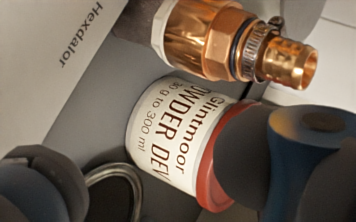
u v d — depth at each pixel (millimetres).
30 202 94
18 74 236
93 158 338
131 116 355
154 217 439
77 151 321
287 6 385
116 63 324
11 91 236
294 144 83
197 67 269
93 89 314
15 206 89
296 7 402
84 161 331
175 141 334
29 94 246
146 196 415
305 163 83
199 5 266
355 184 74
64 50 256
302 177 84
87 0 257
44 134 265
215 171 98
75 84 272
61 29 249
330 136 84
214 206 342
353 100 505
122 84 337
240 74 264
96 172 323
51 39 246
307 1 419
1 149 242
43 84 252
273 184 89
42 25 238
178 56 273
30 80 244
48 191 99
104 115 332
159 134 341
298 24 418
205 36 258
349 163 77
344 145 80
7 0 215
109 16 276
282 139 85
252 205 94
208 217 518
